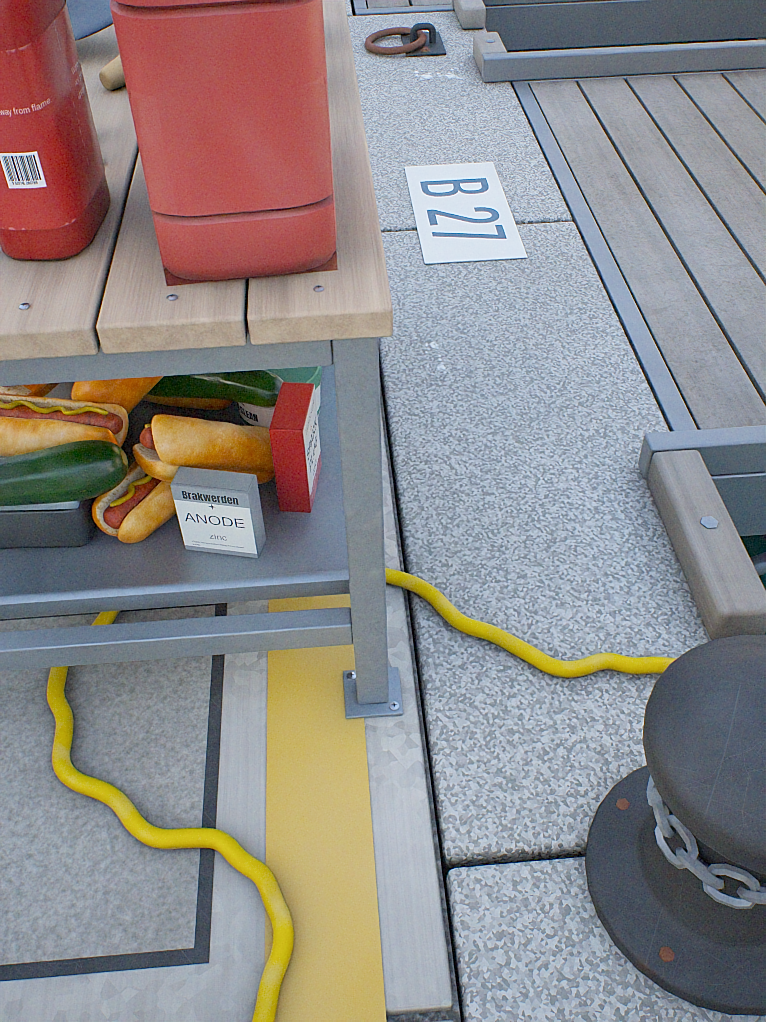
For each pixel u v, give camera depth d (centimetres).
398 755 86.9
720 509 101.5
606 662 92.0
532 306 139.4
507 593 100.3
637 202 161.5
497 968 73.4
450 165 172.4
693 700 64.2
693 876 70.8
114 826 82.4
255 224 58.7
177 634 82.3
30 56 55.7
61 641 82.0
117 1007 72.0
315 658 94.7
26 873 79.6
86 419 85.7
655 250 150.0
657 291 141.5
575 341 132.8
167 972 73.7
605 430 119.0
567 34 241.7
